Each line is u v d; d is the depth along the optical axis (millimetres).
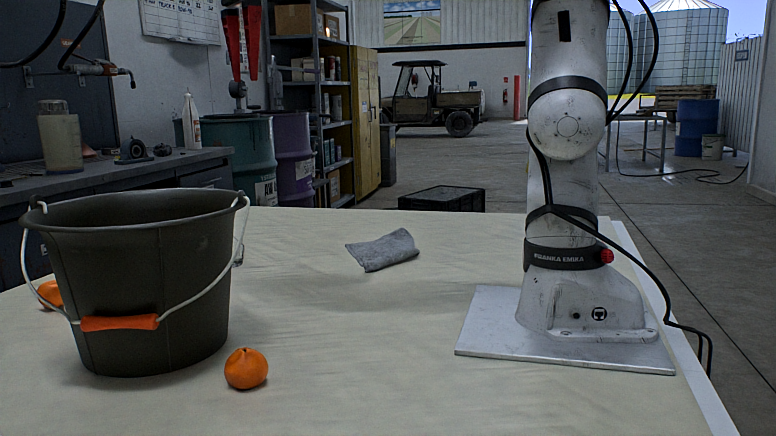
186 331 858
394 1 21385
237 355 804
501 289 1150
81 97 2898
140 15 3361
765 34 5825
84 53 2913
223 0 1051
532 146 912
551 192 896
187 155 2639
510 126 17637
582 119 801
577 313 912
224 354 920
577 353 868
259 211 2031
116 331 822
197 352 883
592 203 911
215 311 898
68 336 1009
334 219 1871
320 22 5174
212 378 844
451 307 1090
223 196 1011
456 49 21256
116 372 846
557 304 921
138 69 3366
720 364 2464
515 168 8523
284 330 1006
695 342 2676
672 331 968
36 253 1824
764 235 4477
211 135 3265
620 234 1598
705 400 758
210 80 4145
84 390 821
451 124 14015
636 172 7805
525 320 966
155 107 3527
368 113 6348
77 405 782
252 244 1588
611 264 1324
